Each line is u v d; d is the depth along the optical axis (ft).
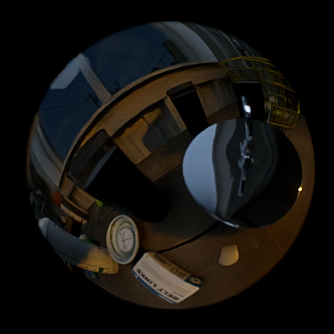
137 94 0.610
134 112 0.695
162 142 1.021
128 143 0.900
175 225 0.362
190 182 0.200
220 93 0.825
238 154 0.197
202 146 0.266
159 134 0.959
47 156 0.453
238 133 0.230
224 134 0.257
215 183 0.173
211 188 0.169
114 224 0.448
